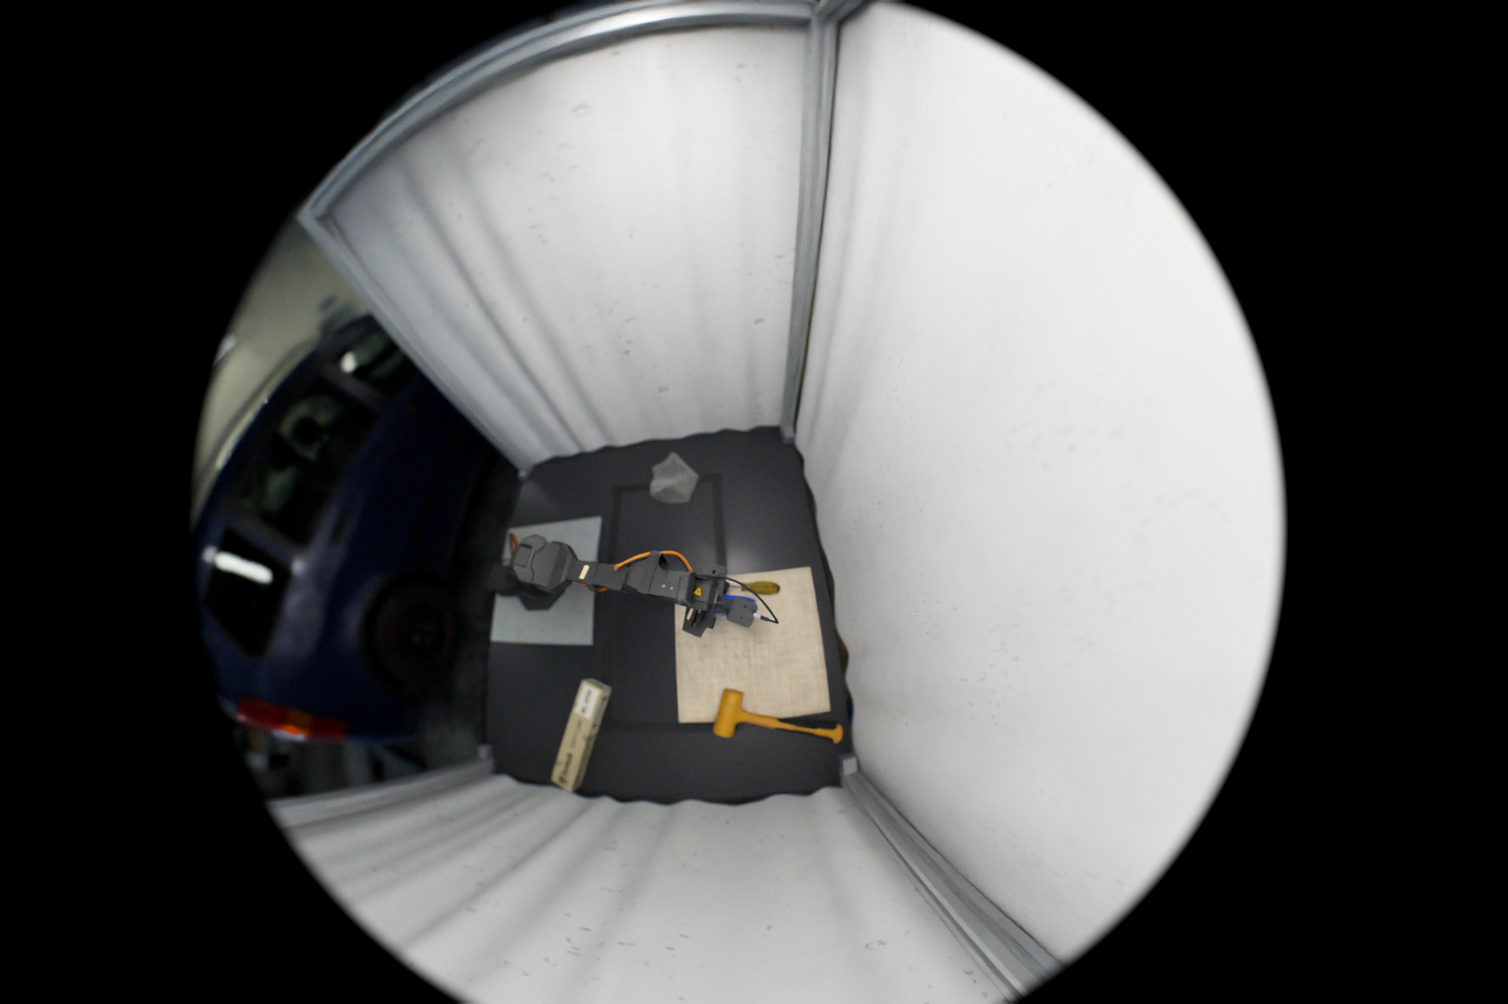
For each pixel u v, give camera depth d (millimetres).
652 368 728
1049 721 131
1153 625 68
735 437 990
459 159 162
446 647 1146
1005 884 104
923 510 325
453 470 1323
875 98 125
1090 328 83
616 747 594
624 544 836
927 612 329
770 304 593
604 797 527
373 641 722
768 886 251
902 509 387
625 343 647
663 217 384
